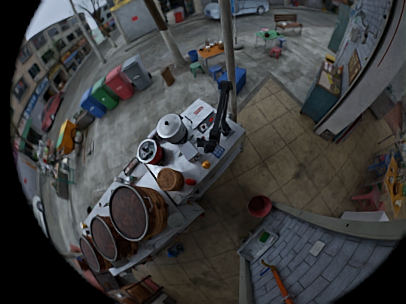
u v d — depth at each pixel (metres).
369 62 0.657
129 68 2.369
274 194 1.511
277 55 3.087
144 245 0.641
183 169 1.119
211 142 0.895
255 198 1.517
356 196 1.049
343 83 1.419
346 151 1.618
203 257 1.037
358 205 1.006
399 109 1.634
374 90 0.731
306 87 2.525
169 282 0.642
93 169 1.834
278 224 0.890
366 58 0.726
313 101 1.782
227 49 0.871
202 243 1.182
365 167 1.332
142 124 2.411
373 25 0.523
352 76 1.071
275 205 1.257
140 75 2.691
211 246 1.152
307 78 2.685
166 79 2.799
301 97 2.384
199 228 1.323
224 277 0.797
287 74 2.800
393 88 1.166
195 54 3.215
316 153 1.731
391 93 1.169
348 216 0.856
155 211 0.719
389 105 1.270
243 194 1.571
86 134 2.418
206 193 1.621
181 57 3.255
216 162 1.136
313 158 1.697
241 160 1.853
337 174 1.453
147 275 0.648
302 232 0.511
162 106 2.620
